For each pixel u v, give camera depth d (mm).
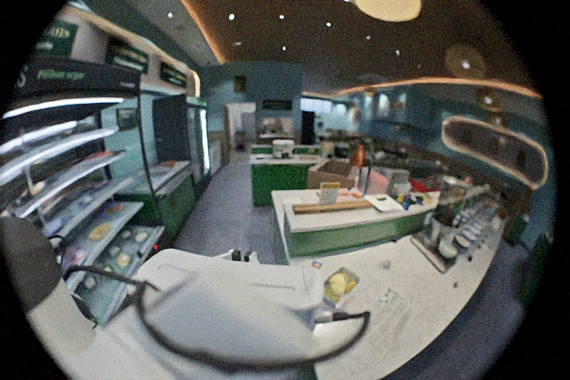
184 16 1225
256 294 52
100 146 923
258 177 2513
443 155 3838
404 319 355
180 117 2099
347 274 596
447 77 1811
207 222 2295
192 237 1951
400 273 577
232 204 2834
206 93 4233
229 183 3744
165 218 1601
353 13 1272
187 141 2281
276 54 3498
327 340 362
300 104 4772
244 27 2025
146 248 1066
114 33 550
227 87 4259
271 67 4145
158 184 1463
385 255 709
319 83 6480
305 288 117
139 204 1188
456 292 338
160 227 1370
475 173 2450
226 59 3649
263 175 2510
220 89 4253
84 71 256
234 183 3748
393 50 1995
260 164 2429
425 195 897
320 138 9205
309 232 691
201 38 2103
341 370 246
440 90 2667
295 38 2505
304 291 112
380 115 5847
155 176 1750
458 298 302
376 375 189
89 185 814
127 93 750
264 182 2561
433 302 363
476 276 332
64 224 372
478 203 964
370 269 639
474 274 354
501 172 1333
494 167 1608
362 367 236
